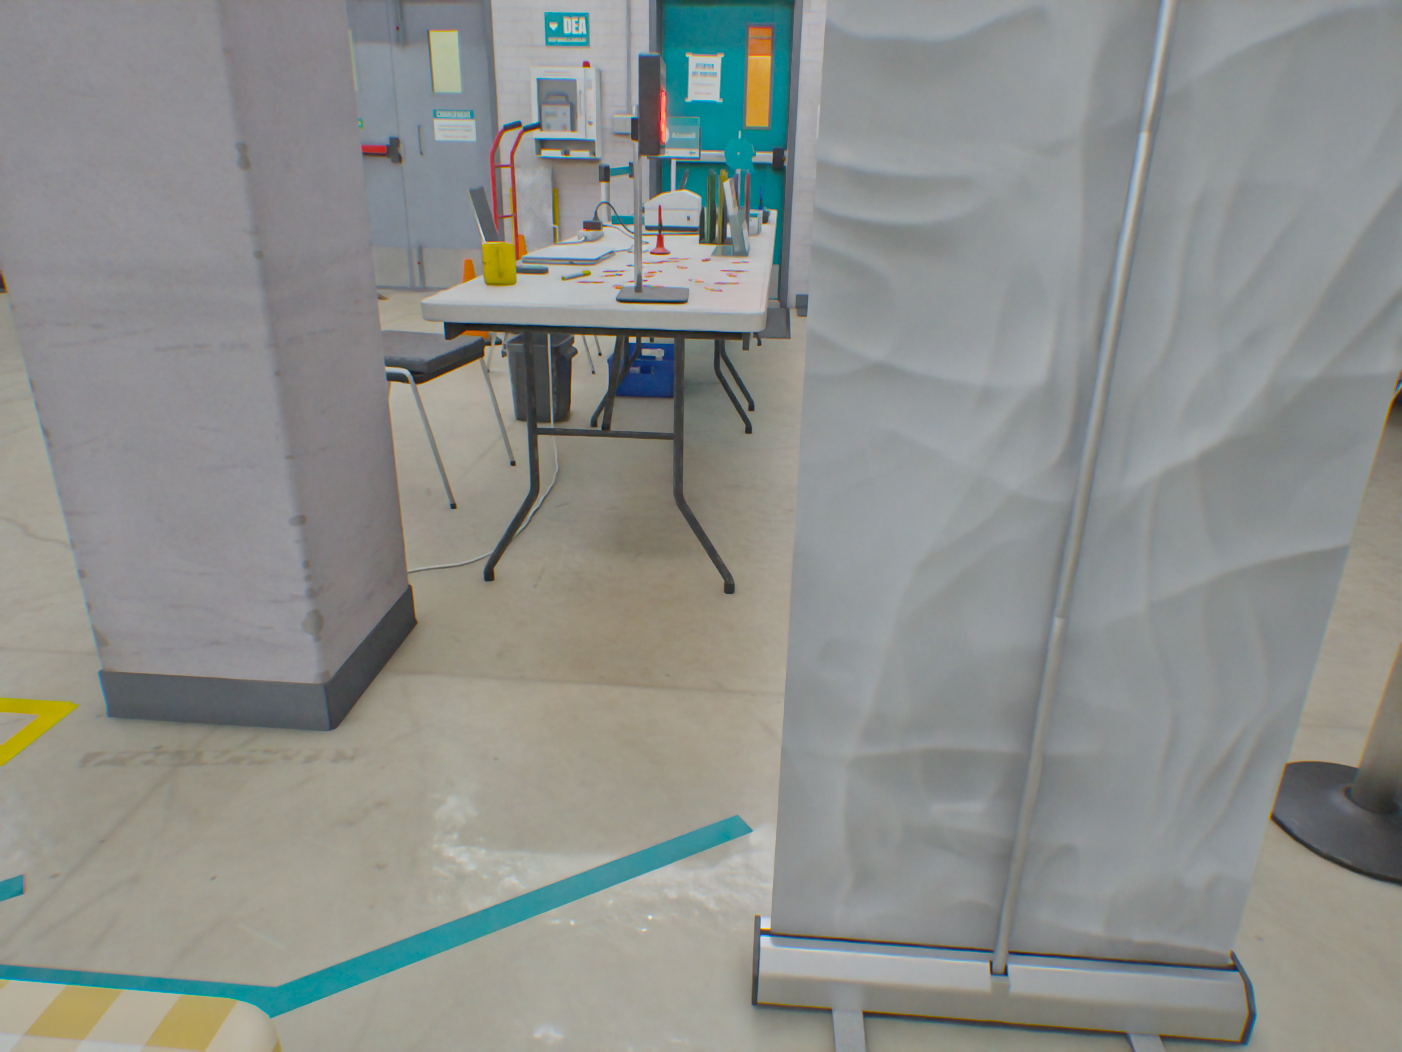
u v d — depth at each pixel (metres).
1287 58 0.859
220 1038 0.361
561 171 6.623
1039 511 1.032
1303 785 1.694
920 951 1.250
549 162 6.606
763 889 1.467
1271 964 1.349
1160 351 0.961
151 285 1.537
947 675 1.113
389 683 2.002
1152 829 1.168
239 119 1.435
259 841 1.544
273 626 1.764
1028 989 1.220
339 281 1.783
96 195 1.489
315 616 1.757
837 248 0.949
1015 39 0.871
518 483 3.198
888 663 1.113
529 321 2.053
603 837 1.570
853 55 0.886
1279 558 1.030
